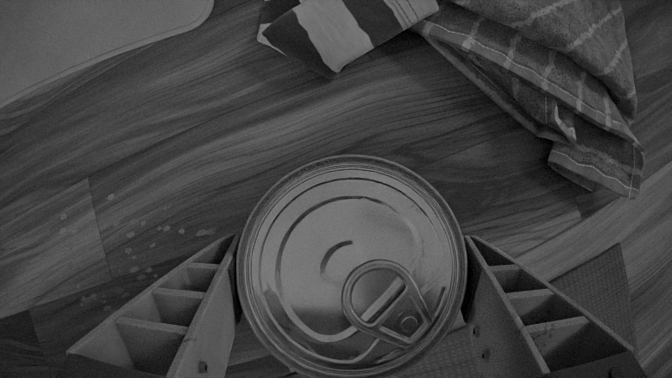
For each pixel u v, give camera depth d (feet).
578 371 0.206
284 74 0.786
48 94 0.806
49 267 0.737
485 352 0.314
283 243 0.388
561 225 0.723
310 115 0.771
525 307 0.309
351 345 0.370
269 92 0.781
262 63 0.792
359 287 0.381
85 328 0.714
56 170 0.773
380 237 0.387
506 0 0.656
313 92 0.778
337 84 0.779
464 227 0.730
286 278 0.384
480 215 0.732
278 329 0.374
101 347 0.248
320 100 0.775
